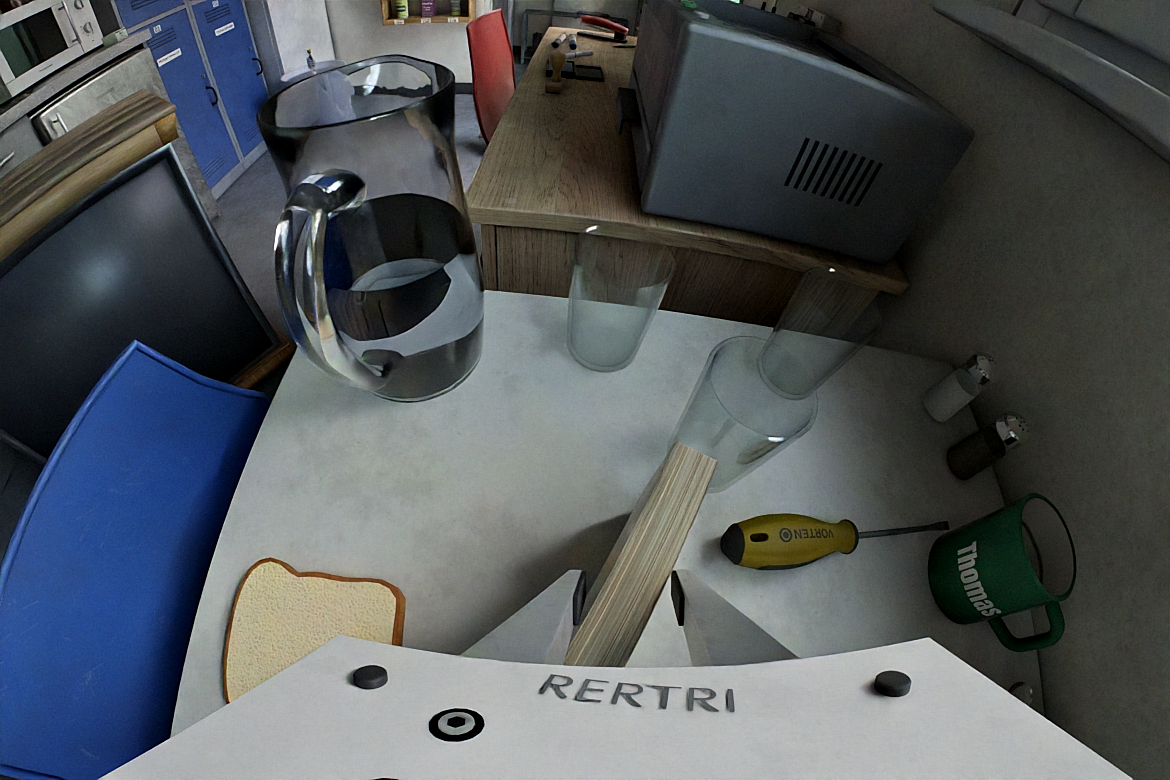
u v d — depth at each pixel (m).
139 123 0.518
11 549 0.151
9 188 0.429
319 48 1.947
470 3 1.822
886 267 0.483
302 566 0.245
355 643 0.076
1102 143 0.175
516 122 0.598
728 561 0.269
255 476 0.274
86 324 0.622
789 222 0.442
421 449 0.298
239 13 1.357
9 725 0.109
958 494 0.305
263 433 0.293
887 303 0.523
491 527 0.273
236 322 0.980
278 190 1.715
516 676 0.067
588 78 0.740
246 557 0.242
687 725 0.051
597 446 0.310
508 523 0.275
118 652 0.221
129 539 0.253
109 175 0.521
